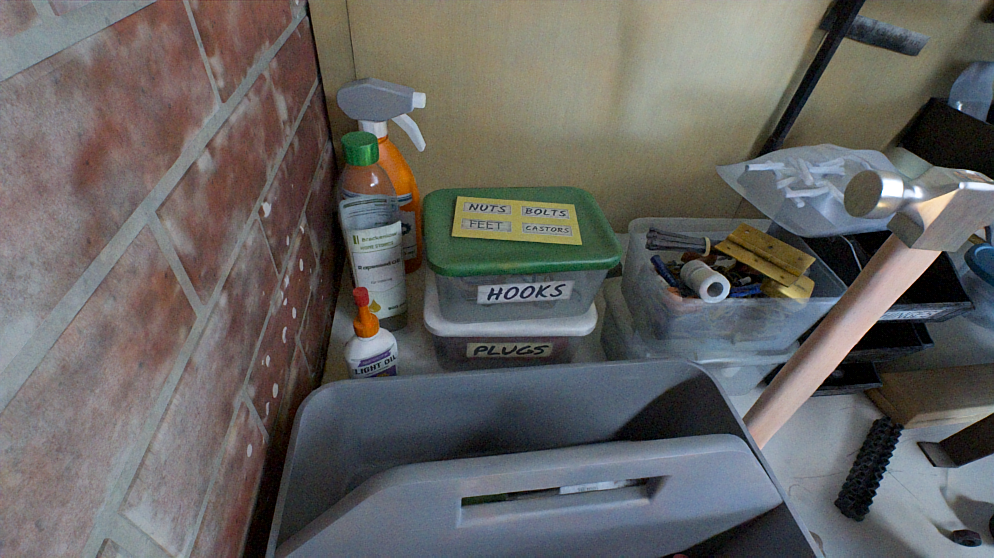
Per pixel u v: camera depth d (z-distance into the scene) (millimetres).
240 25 324
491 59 563
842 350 349
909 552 420
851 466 481
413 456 448
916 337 477
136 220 209
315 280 520
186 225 245
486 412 423
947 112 649
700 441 256
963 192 256
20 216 147
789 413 407
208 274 267
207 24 274
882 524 438
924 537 431
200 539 252
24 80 150
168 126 232
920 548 424
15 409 145
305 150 484
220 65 291
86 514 171
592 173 689
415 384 387
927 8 584
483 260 409
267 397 358
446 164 651
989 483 477
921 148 684
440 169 655
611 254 429
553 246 437
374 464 443
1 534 138
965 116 627
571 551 335
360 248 469
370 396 388
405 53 547
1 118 141
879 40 601
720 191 741
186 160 253
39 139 155
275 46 408
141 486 201
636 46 573
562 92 601
